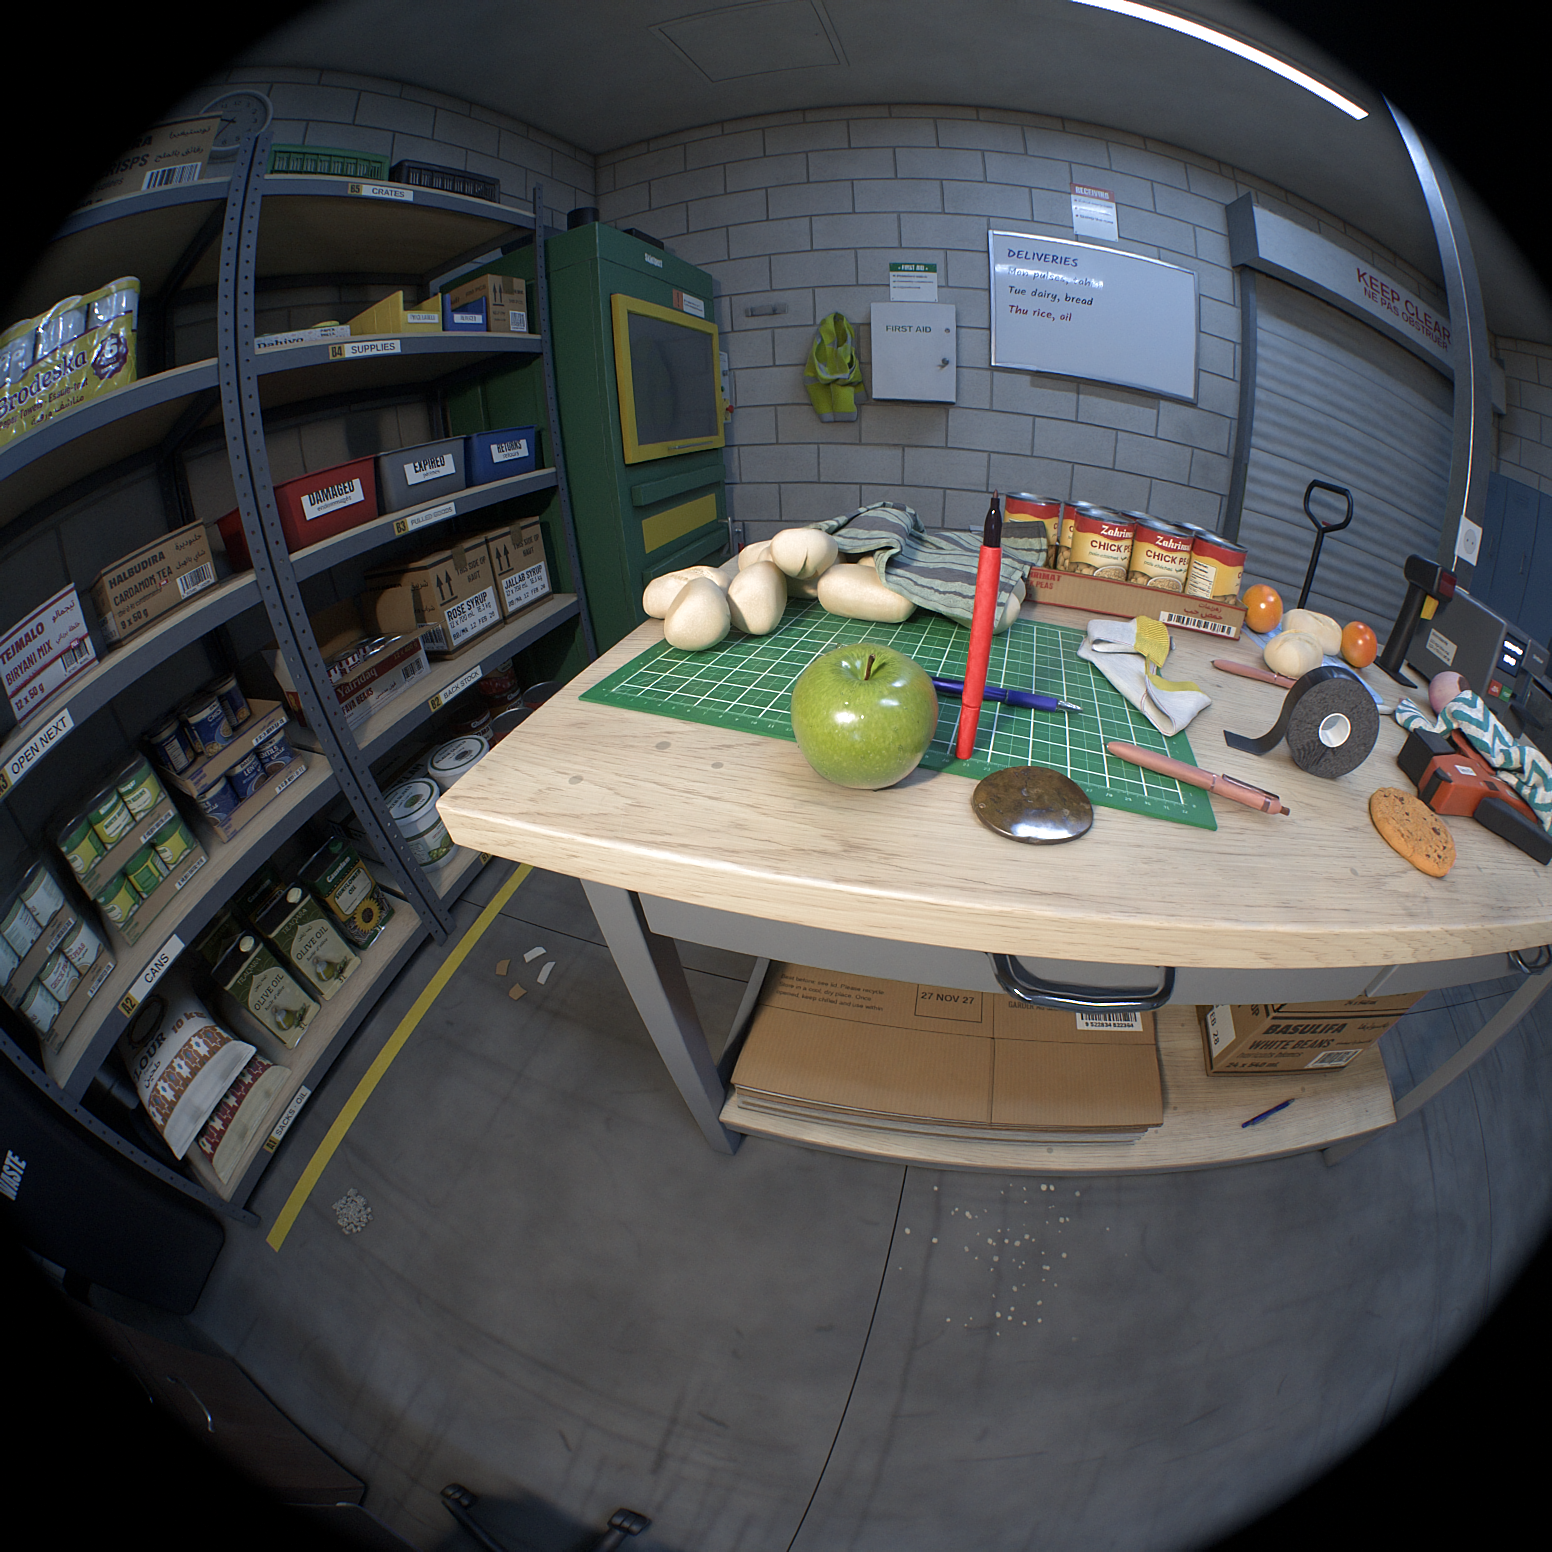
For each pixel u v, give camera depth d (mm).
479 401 1401
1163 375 1651
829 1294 619
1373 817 241
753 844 274
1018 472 2162
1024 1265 615
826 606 512
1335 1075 552
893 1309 585
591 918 1348
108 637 463
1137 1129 560
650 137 1411
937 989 774
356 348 681
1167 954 224
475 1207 708
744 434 2384
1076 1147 612
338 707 901
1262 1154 502
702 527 2196
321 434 1043
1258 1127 541
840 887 251
